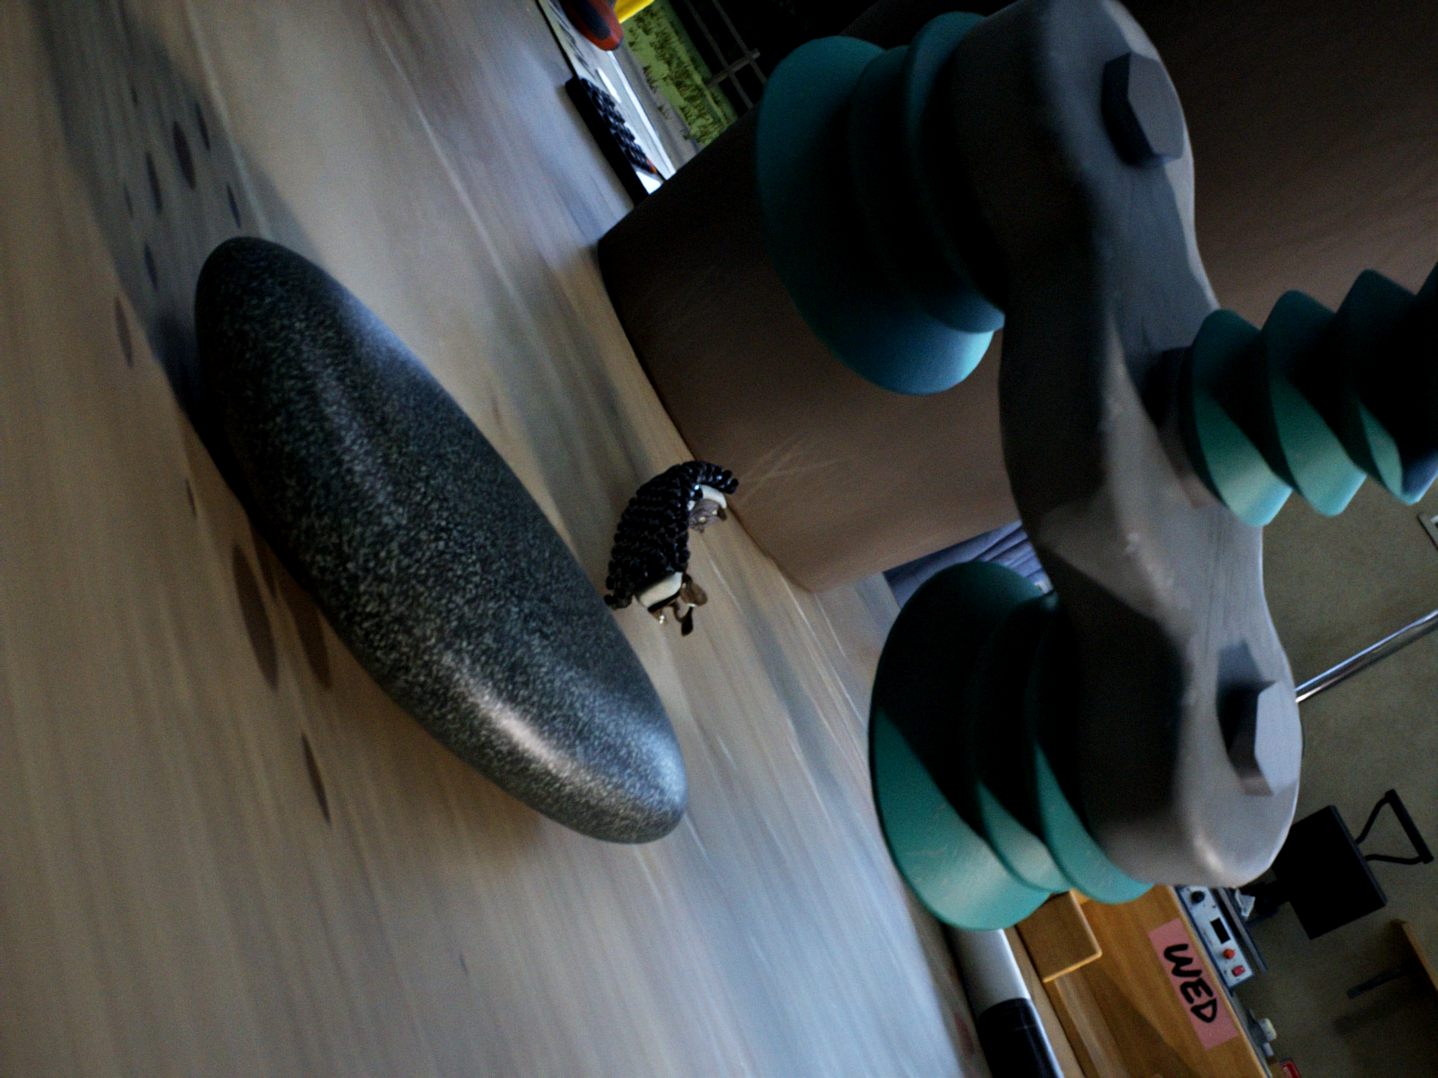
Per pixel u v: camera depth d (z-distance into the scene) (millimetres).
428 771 164
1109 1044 526
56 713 109
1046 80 82
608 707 168
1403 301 74
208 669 133
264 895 122
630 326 414
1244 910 3271
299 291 152
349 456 145
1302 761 3648
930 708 98
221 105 212
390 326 232
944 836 97
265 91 234
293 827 132
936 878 98
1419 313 71
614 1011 173
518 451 261
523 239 358
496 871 166
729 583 366
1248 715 86
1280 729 88
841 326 98
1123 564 83
